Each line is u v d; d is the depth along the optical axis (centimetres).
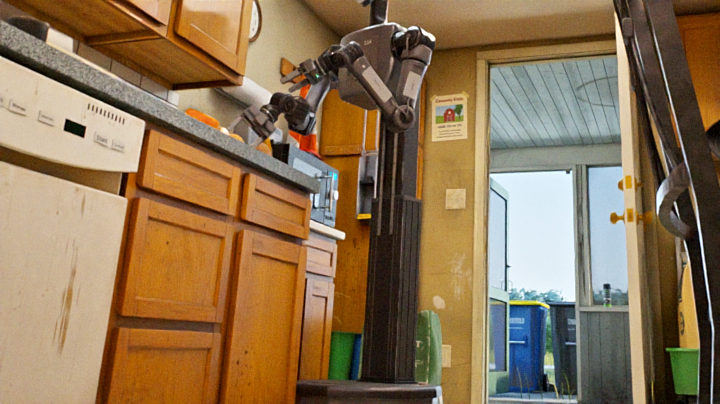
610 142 679.3
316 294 297.6
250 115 237.0
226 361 202.6
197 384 189.4
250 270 216.6
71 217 151.2
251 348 214.5
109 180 166.1
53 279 145.9
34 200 142.7
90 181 160.6
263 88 352.3
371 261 275.9
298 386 238.5
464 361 392.3
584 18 405.5
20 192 139.7
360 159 385.5
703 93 366.0
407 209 275.0
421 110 433.4
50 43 190.7
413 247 274.3
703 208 65.1
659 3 72.0
